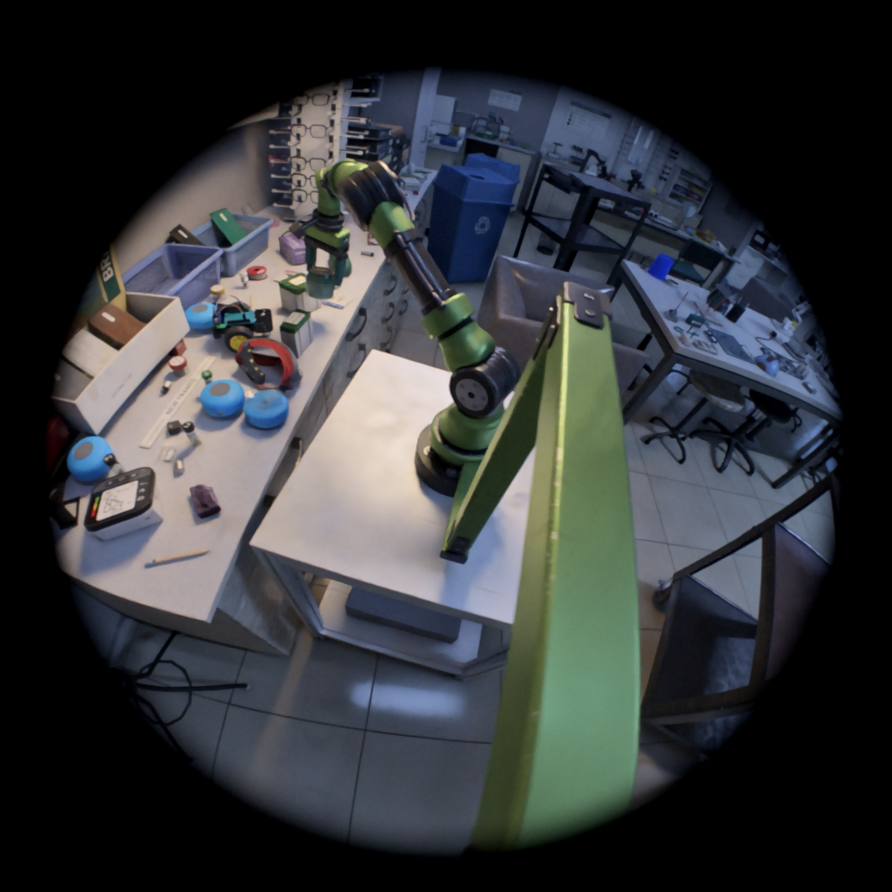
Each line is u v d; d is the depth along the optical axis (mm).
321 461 645
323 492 607
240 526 550
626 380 1521
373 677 1153
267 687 1066
